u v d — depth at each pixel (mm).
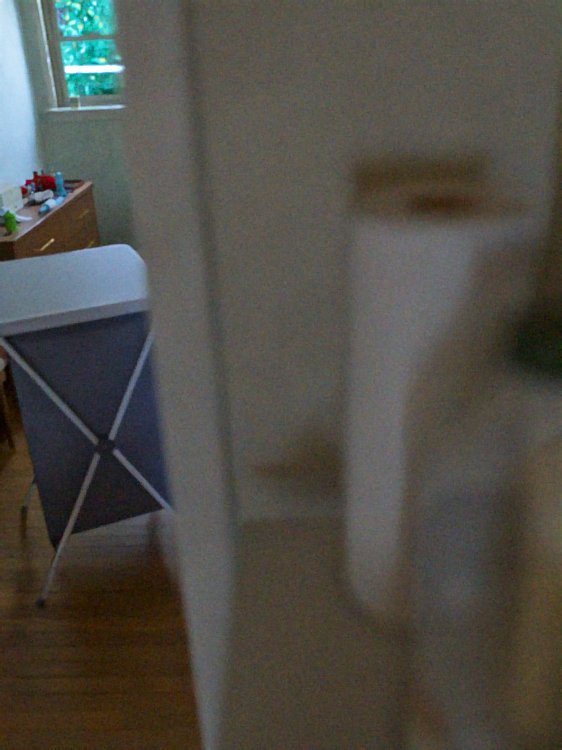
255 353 639
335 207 579
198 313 606
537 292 604
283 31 523
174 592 2311
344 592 517
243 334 631
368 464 446
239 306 619
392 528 452
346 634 481
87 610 2254
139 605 2264
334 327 626
